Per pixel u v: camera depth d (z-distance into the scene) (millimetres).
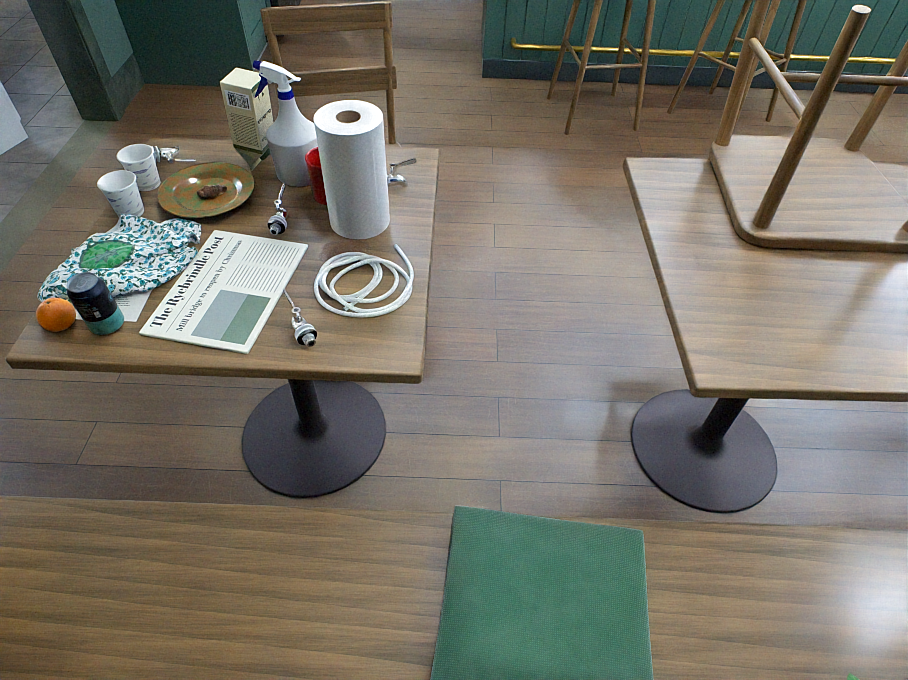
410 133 2900
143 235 1208
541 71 3251
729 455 1754
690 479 1709
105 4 2780
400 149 1454
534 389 1925
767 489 1704
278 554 1102
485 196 2587
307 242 1223
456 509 1129
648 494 1697
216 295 1109
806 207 1293
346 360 1026
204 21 2905
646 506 1673
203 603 1043
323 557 1101
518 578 1029
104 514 1143
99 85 2767
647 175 1409
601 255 2356
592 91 3219
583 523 1109
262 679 970
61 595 1046
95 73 2725
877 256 1240
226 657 989
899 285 1185
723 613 1055
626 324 2120
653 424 1829
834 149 1448
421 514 1159
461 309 2146
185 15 2887
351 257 1185
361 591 1063
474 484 1703
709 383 1014
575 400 1901
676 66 3214
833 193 1329
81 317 1074
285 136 1260
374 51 3463
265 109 1300
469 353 2015
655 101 3166
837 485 1730
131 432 1784
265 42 3455
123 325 1065
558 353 2025
